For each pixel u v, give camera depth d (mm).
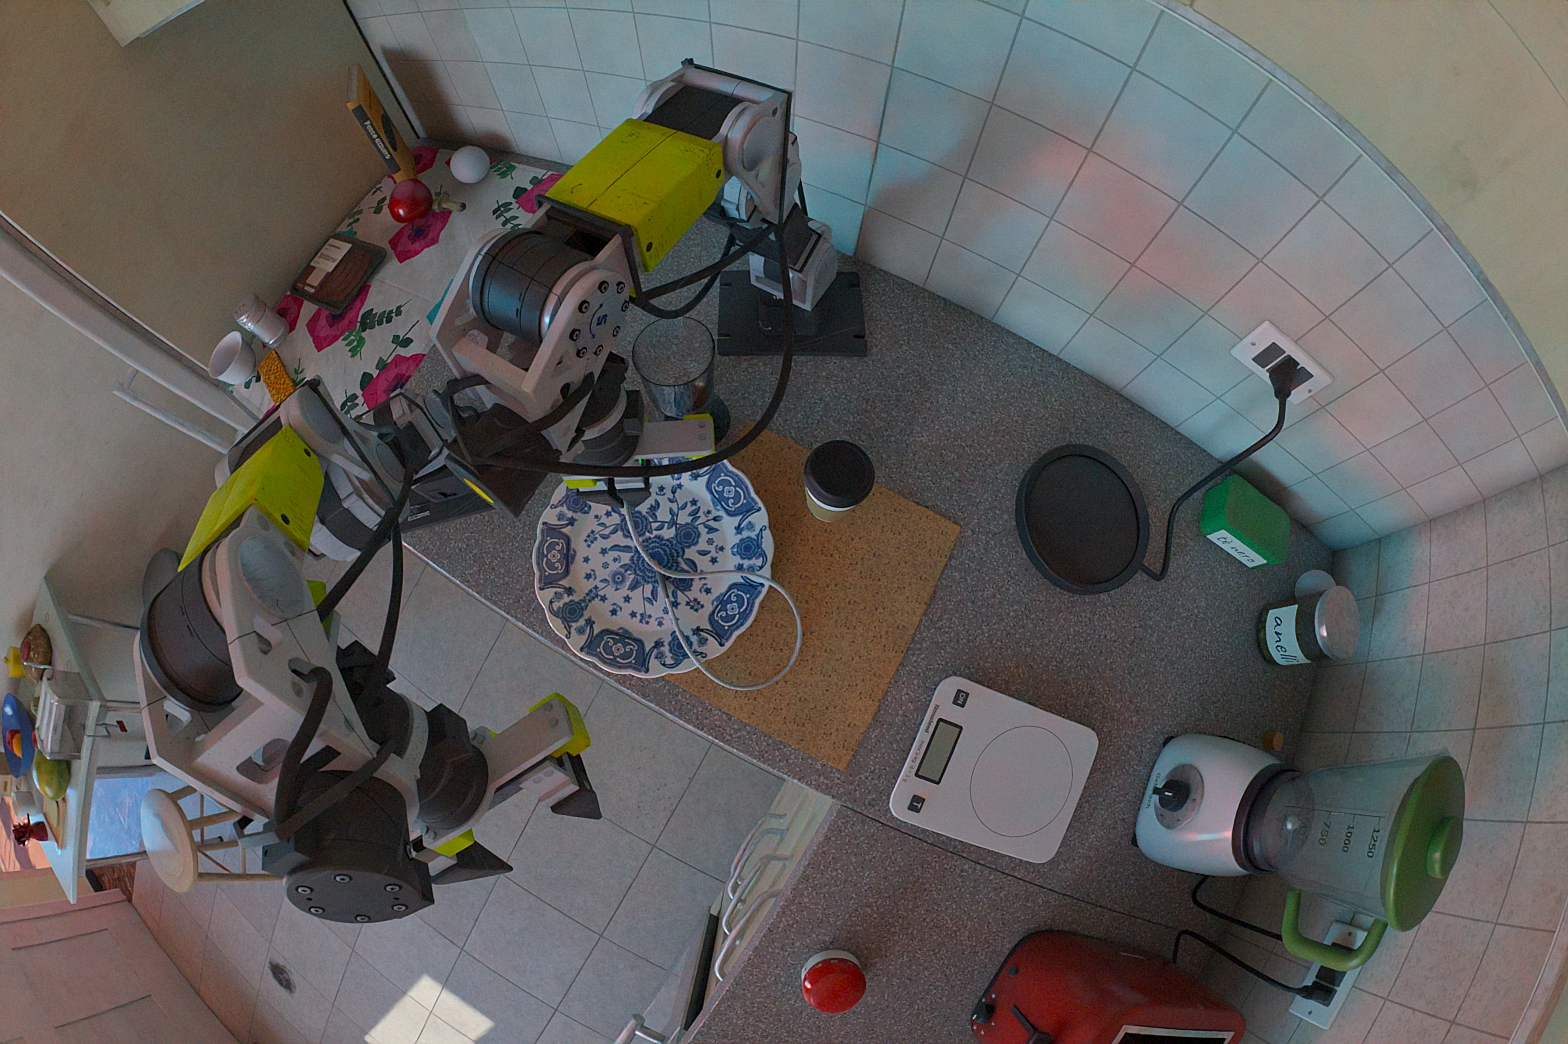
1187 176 347
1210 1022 286
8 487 601
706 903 1295
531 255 240
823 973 452
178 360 609
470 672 1455
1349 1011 206
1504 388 208
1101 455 610
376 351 684
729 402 651
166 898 1169
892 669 570
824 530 609
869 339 671
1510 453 236
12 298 458
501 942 1250
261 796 159
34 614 735
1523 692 181
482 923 1264
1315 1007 249
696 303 423
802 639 580
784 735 555
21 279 259
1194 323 481
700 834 1346
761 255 507
